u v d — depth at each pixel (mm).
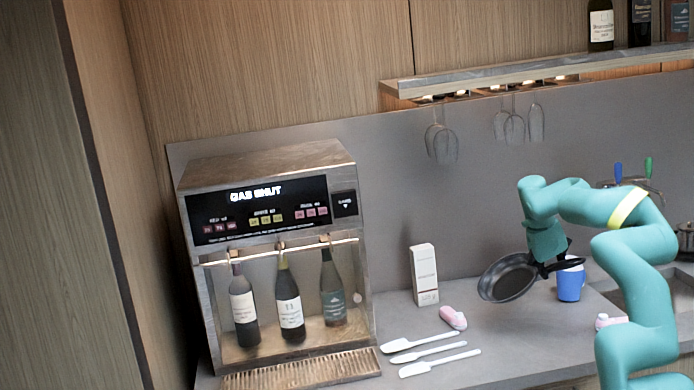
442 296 2241
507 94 2201
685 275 2196
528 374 1734
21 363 1415
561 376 1751
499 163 2262
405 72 2132
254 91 2070
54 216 1340
